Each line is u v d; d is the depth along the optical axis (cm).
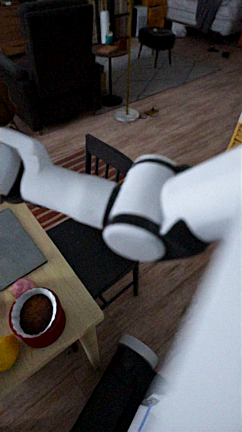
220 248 167.9
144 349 110.2
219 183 23.6
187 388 6.0
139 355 110.1
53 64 212.3
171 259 30.9
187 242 27.7
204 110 293.6
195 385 6.0
